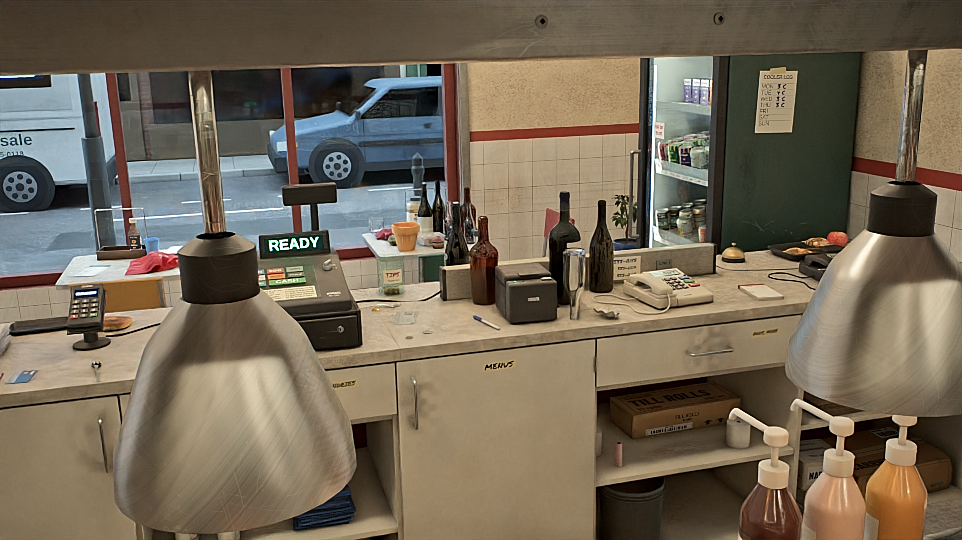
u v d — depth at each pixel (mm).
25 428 2175
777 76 3461
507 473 2584
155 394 531
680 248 3026
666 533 3002
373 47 506
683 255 3035
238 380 526
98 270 4219
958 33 614
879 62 3477
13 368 2312
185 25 476
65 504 2246
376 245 4618
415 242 4476
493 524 2611
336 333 2376
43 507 2233
